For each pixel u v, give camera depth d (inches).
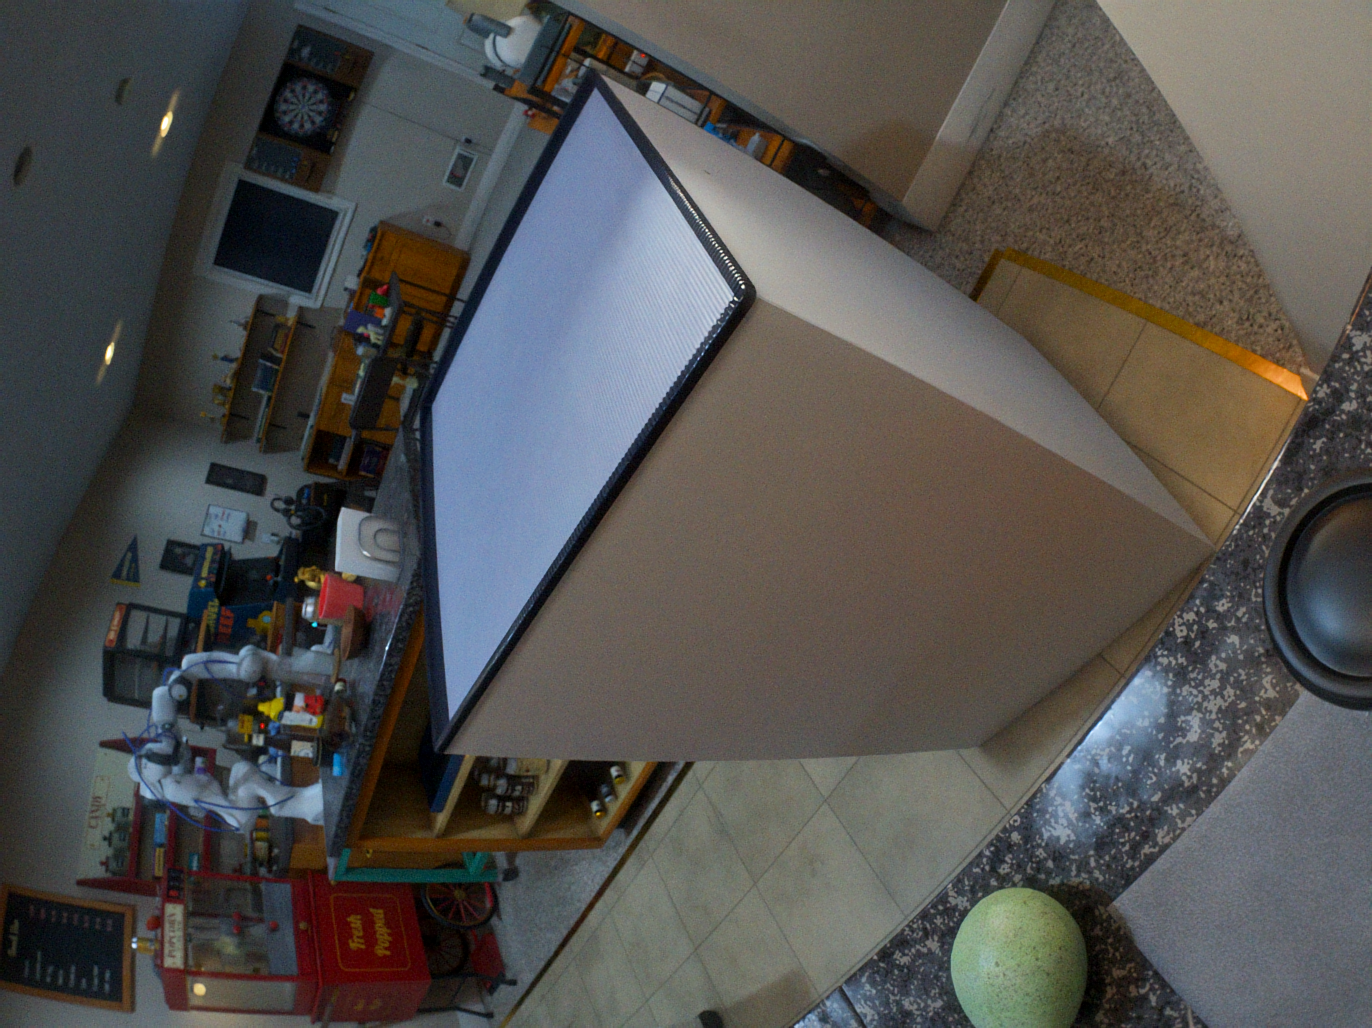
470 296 38.63
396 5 181.54
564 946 87.76
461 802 75.33
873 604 28.55
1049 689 45.44
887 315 24.55
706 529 22.07
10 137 60.57
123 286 147.89
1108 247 49.37
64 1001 62.35
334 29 177.20
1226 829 8.72
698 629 25.93
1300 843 7.70
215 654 101.44
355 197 206.36
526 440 27.62
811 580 25.86
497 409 31.61
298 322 217.25
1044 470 25.64
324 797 65.92
